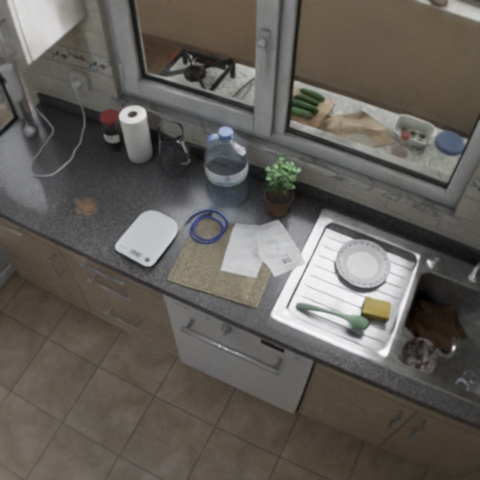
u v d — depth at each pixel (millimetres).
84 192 2029
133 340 2634
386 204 1857
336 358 1628
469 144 1516
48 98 2298
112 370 2541
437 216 1753
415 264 1824
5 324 2683
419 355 1806
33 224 1943
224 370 2252
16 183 2064
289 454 2300
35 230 1931
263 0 1441
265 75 1666
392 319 1706
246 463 2279
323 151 1846
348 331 1685
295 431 2361
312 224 1928
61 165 2115
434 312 1874
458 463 1927
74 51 1983
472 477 1988
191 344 2181
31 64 2179
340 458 2282
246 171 1864
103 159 2129
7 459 2273
